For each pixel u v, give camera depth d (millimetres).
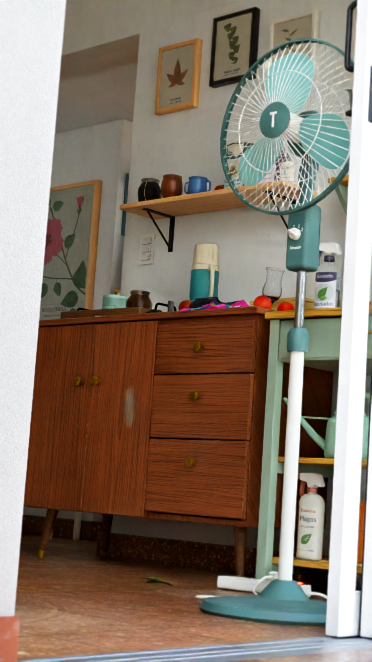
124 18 4808
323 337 3407
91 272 5811
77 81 5353
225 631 2335
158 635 2201
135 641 2094
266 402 3509
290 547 2722
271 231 4138
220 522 3575
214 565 4081
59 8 1577
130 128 5891
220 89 4396
